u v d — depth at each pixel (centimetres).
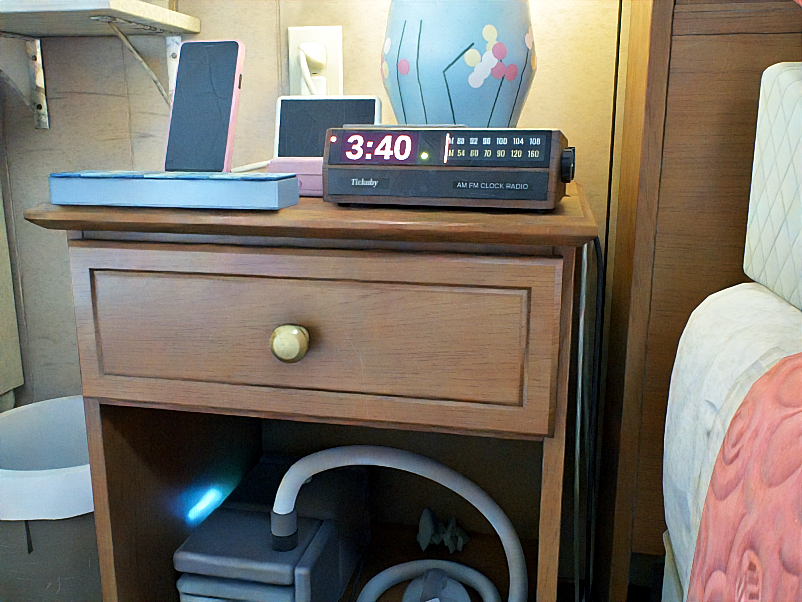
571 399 97.0
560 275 54.9
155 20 85.4
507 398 57.4
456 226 53.7
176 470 81.8
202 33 96.4
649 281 68.9
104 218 59.4
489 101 71.0
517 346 56.3
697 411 49.5
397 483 103.0
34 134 104.6
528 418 57.4
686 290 68.6
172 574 82.0
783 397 35.0
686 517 50.5
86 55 100.4
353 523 89.4
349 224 55.3
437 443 100.4
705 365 49.8
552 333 55.6
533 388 56.8
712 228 67.0
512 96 72.2
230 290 60.2
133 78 99.7
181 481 83.0
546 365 56.2
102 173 59.9
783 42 62.6
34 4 78.5
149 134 101.0
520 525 100.5
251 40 95.3
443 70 69.2
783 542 28.9
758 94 63.8
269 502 86.2
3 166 106.7
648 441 72.4
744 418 37.6
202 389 62.7
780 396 35.3
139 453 74.2
